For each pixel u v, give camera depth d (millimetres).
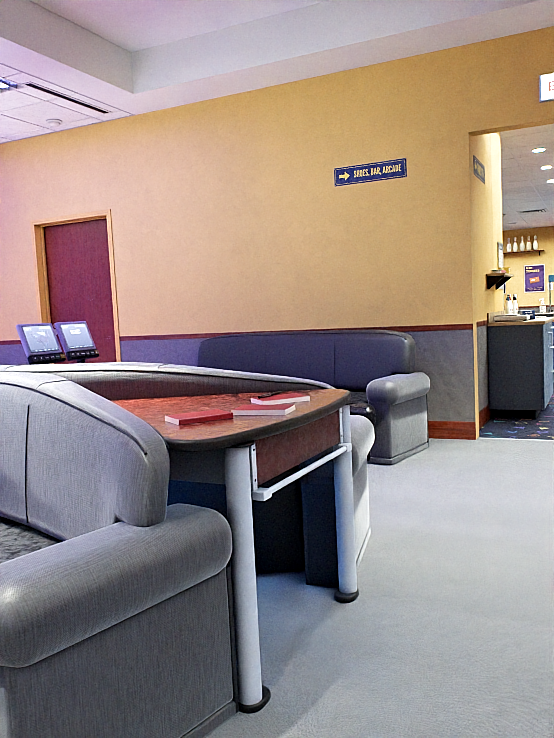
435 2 4722
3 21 4606
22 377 2289
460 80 5174
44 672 1372
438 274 5391
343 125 5608
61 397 2046
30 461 2112
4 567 1404
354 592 2555
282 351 5722
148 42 5656
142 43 5670
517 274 17352
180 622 1668
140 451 1664
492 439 5370
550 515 3418
